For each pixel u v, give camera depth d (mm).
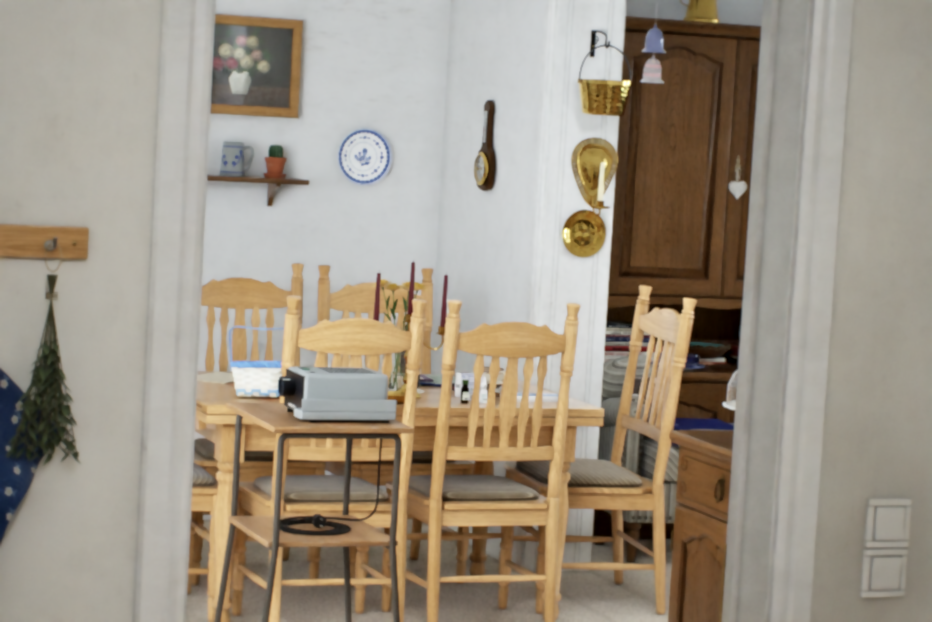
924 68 3841
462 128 9897
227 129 9771
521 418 7941
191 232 3424
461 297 9865
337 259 9997
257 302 9054
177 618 3475
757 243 3875
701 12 10134
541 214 9068
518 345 7865
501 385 8618
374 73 9971
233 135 9783
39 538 3406
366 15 9932
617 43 9095
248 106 9751
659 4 10400
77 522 3423
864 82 3805
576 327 7951
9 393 3357
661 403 8657
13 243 3335
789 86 3805
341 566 9089
